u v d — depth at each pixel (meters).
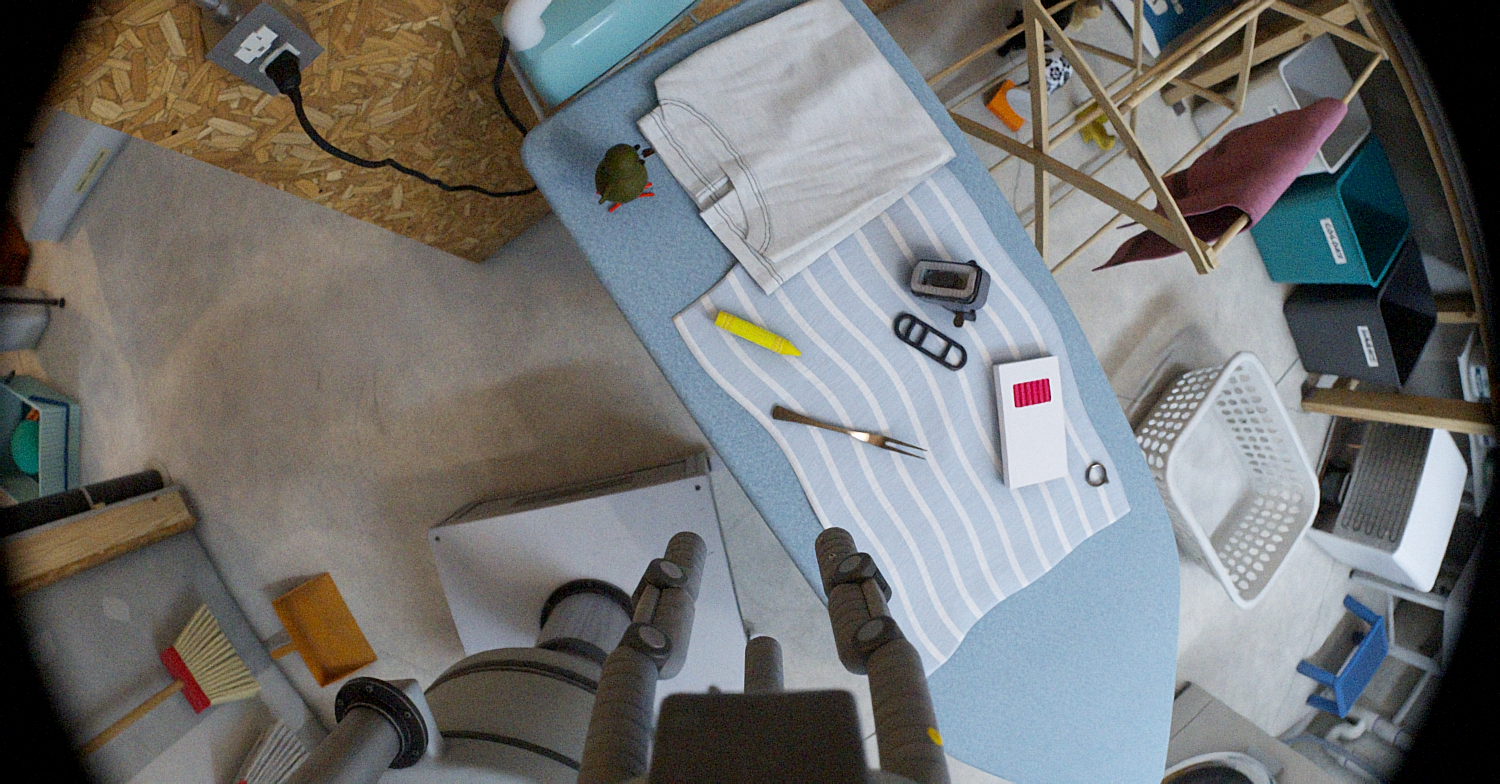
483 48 0.687
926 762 0.132
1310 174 1.335
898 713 0.151
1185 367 1.576
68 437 1.318
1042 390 0.628
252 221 1.403
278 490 1.451
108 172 1.341
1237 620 1.647
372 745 0.409
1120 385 1.565
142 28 0.283
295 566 1.465
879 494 0.638
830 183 0.609
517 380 1.476
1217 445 1.593
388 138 0.722
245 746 1.158
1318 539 1.593
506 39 0.520
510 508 1.258
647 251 0.612
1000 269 0.632
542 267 1.464
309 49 0.422
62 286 1.348
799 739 0.090
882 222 0.622
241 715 1.214
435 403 1.467
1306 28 0.902
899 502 0.639
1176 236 0.639
